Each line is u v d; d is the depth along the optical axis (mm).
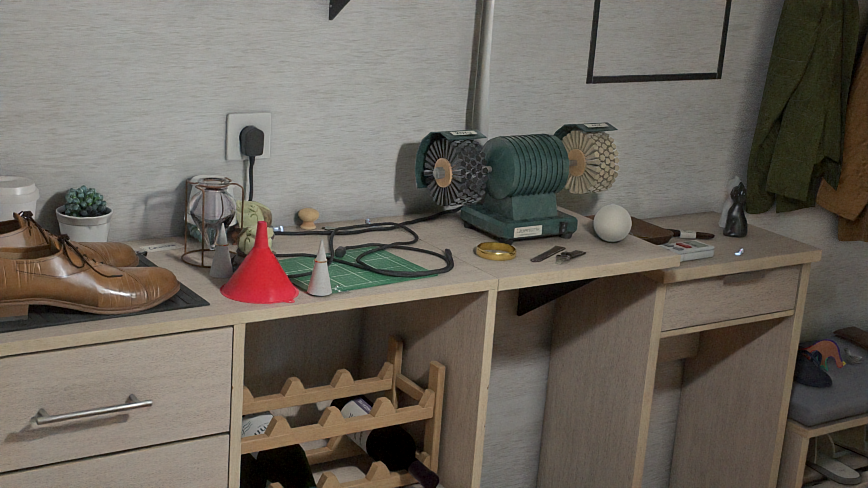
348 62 2395
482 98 2527
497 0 2535
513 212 2411
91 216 2135
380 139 2477
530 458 2911
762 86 2991
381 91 2450
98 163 2191
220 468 2003
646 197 2889
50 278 1840
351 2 2366
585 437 2777
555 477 2877
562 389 2827
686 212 2968
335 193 2455
